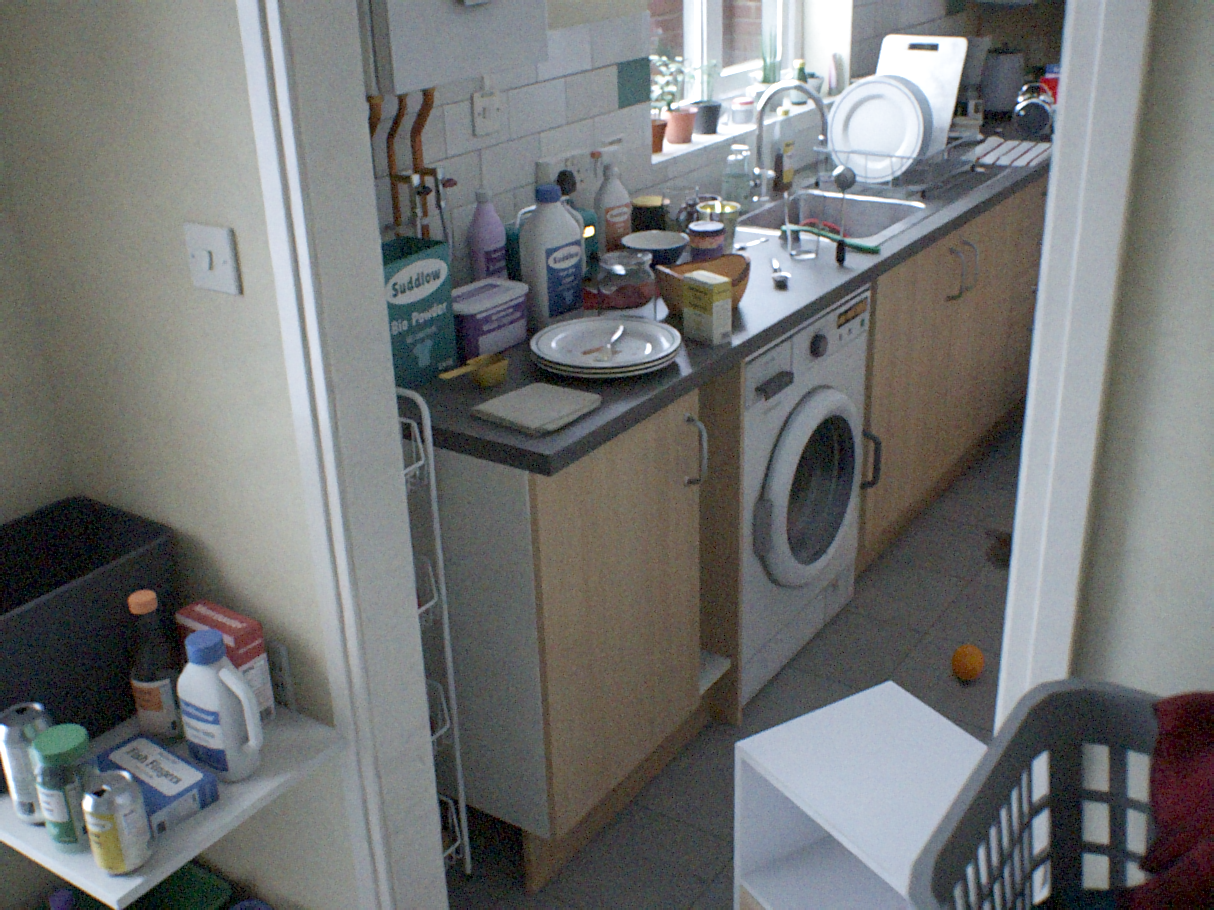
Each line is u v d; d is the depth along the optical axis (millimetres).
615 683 2442
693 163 3406
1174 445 1084
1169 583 1128
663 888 2485
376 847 1935
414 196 2456
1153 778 954
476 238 2619
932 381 3516
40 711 1689
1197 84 982
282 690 1929
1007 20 5108
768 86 3800
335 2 1522
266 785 1773
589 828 2603
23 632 1736
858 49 4065
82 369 1954
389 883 1957
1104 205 1032
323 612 1796
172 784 1724
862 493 3300
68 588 1768
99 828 1586
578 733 2368
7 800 1764
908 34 4350
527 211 2738
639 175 3212
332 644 1810
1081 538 1139
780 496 2810
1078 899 981
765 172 3500
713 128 3550
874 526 3379
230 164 1615
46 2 1706
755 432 2743
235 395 1768
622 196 2980
